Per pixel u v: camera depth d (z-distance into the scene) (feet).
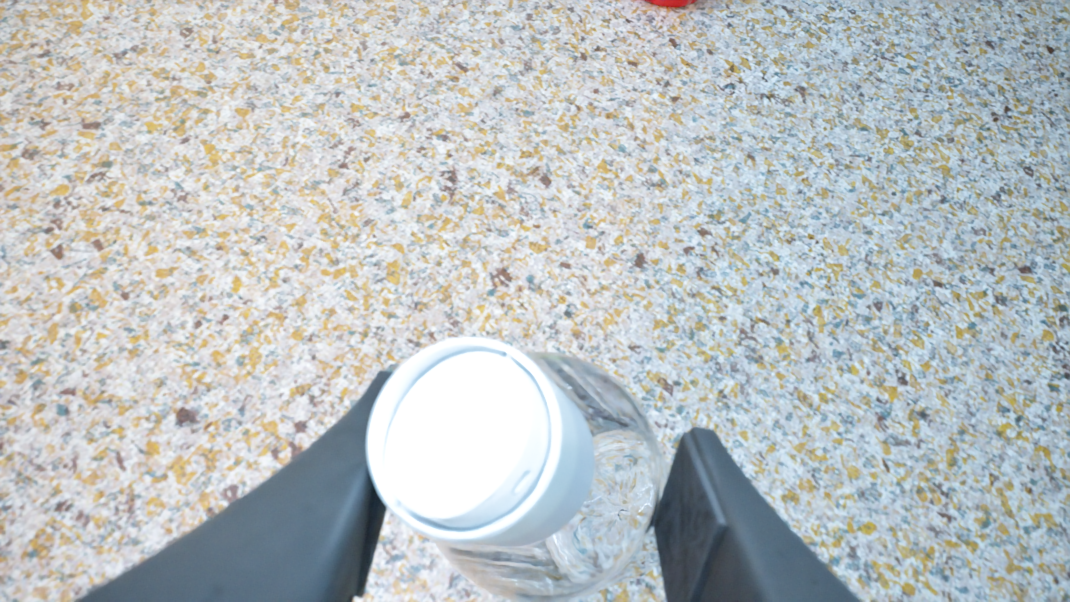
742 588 0.270
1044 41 1.892
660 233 1.416
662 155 1.517
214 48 1.488
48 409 1.092
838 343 1.347
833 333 1.357
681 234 1.422
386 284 1.276
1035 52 1.864
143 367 1.143
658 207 1.447
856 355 1.340
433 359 0.290
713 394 1.259
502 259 1.335
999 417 1.317
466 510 0.251
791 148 1.579
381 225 1.335
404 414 0.288
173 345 1.167
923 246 1.493
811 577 0.267
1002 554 1.190
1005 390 1.347
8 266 1.195
